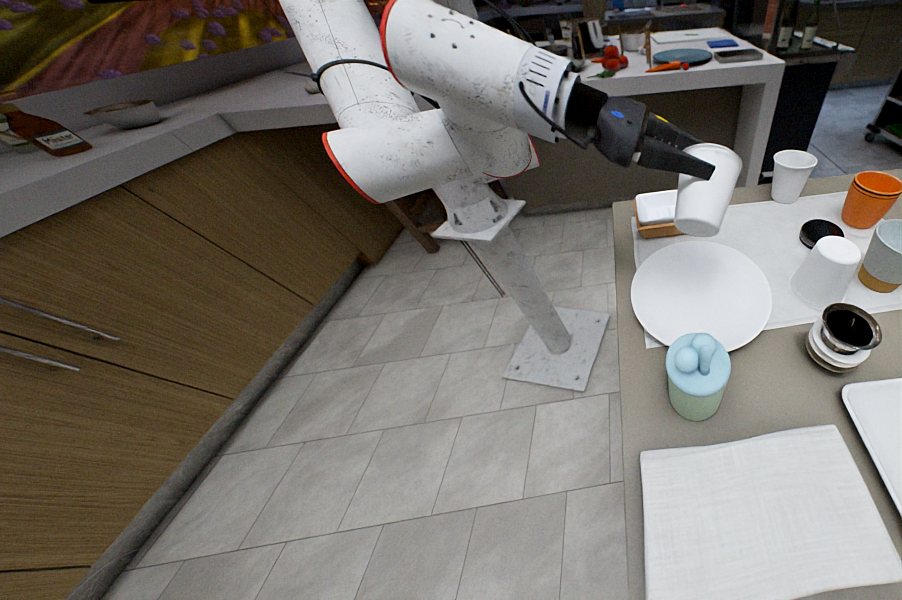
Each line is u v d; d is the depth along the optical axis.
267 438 1.138
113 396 0.880
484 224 0.755
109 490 0.855
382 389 1.254
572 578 0.839
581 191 1.981
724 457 0.276
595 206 2.113
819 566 0.224
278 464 1.074
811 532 0.238
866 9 3.138
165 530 0.956
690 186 0.316
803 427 0.314
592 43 1.666
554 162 1.808
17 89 0.992
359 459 1.073
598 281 1.632
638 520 0.267
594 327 1.410
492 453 1.068
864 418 0.310
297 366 1.349
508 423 1.137
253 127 1.226
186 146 1.083
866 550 0.230
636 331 0.405
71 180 0.852
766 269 0.474
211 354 1.086
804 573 0.222
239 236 1.205
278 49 1.778
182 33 1.391
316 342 1.435
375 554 0.893
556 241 1.890
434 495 0.988
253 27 1.671
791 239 0.522
